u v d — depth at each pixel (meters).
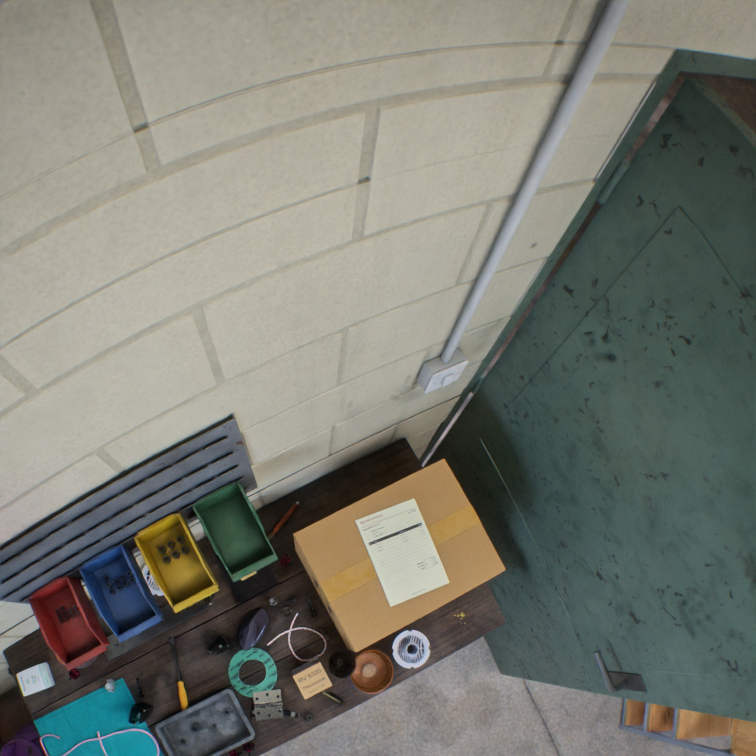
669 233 0.530
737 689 0.808
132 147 0.293
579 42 0.295
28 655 1.439
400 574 1.207
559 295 0.836
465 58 0.304
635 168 0.511
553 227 0.655
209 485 1.063
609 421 0.888
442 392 1.256
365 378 0.956
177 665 1.429
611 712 2.264
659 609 0.982
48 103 0.223
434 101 0.350
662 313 0.629
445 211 0.540
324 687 1.366
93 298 0.433
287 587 1.457
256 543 1.168
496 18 0.261
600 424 0.919
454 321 0.872
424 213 0.525
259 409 0.871
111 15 0.184
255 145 0.342
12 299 0.376
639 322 0.685
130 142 0.287
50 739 1.416
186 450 0.848
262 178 0.384
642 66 0.333
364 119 0.352
